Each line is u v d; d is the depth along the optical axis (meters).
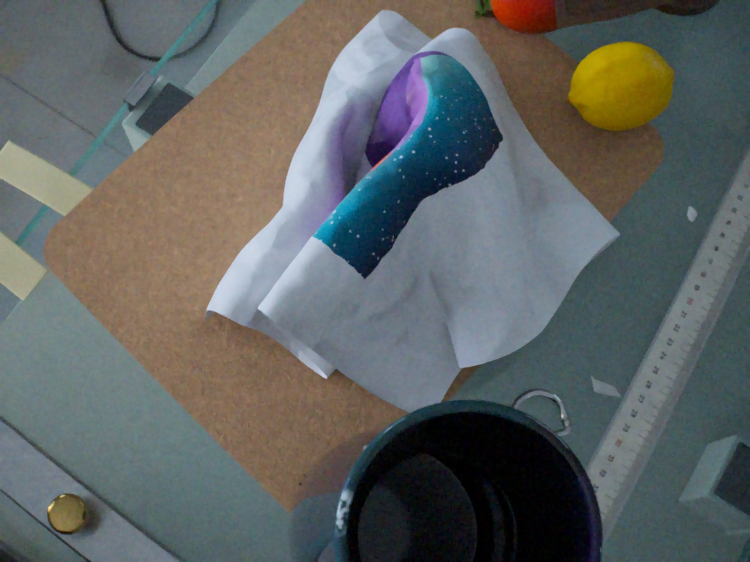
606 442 0.532
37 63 1.503
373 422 0.529
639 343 0.613
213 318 0.543
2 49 1.509
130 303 0.544
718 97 0.672
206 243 0.557
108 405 0.539
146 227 0.559
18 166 0.575
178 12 1.540
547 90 0.596
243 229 0.561
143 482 0.575
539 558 0.310
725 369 0.610
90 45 1.516
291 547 0.452
